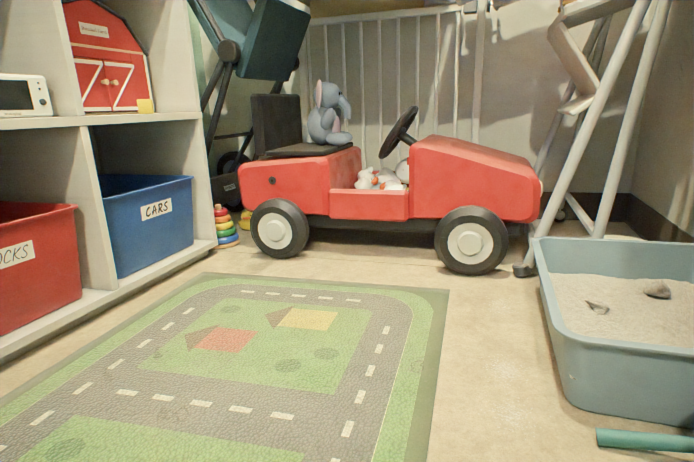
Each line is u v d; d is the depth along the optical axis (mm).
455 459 565
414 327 881
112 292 1003
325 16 1668
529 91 1552
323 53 1726
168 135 1306
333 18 1623
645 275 970
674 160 1198
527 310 948
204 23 1314
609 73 965
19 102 838
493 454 572
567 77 1508
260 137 1335
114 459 582
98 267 1000
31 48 891
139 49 1204
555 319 645
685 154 1134
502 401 669
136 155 1358
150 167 1355
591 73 1088
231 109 1907
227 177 1668
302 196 1302
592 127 998
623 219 1571
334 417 638
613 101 1488
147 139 1331
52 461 585
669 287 916
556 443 587
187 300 1046
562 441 590
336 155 1356
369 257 1305
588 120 996
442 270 1185
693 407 591
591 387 622
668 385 589
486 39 1548
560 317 650
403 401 667
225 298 1049
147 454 587
